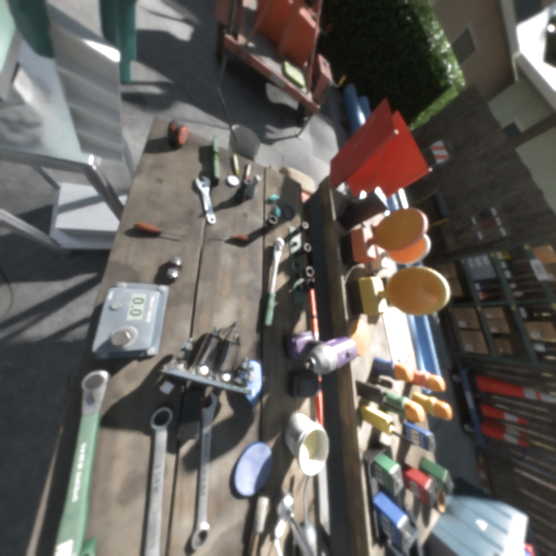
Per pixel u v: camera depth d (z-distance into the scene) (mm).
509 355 2695
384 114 828
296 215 825
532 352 2256
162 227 511
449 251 3361
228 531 402
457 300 3381
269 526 446
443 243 3777
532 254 2354
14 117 385
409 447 729
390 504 537
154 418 390
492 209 2874
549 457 2219
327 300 782
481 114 3394
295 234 761
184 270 513
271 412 530
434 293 503
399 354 861
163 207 527
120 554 313
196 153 637
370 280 681
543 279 2246
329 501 620
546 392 2407
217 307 533
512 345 2741
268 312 587
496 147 3157
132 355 395
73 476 293
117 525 321
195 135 655
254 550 399
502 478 2632
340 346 432
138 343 362
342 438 595
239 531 412
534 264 2327
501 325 2554
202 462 408
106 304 351
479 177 3339
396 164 991
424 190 4241
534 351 2243
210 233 584
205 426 430
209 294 531
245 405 499
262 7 1660
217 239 591
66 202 805
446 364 2244
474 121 3481
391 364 678
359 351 709
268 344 585
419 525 643
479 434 2522
